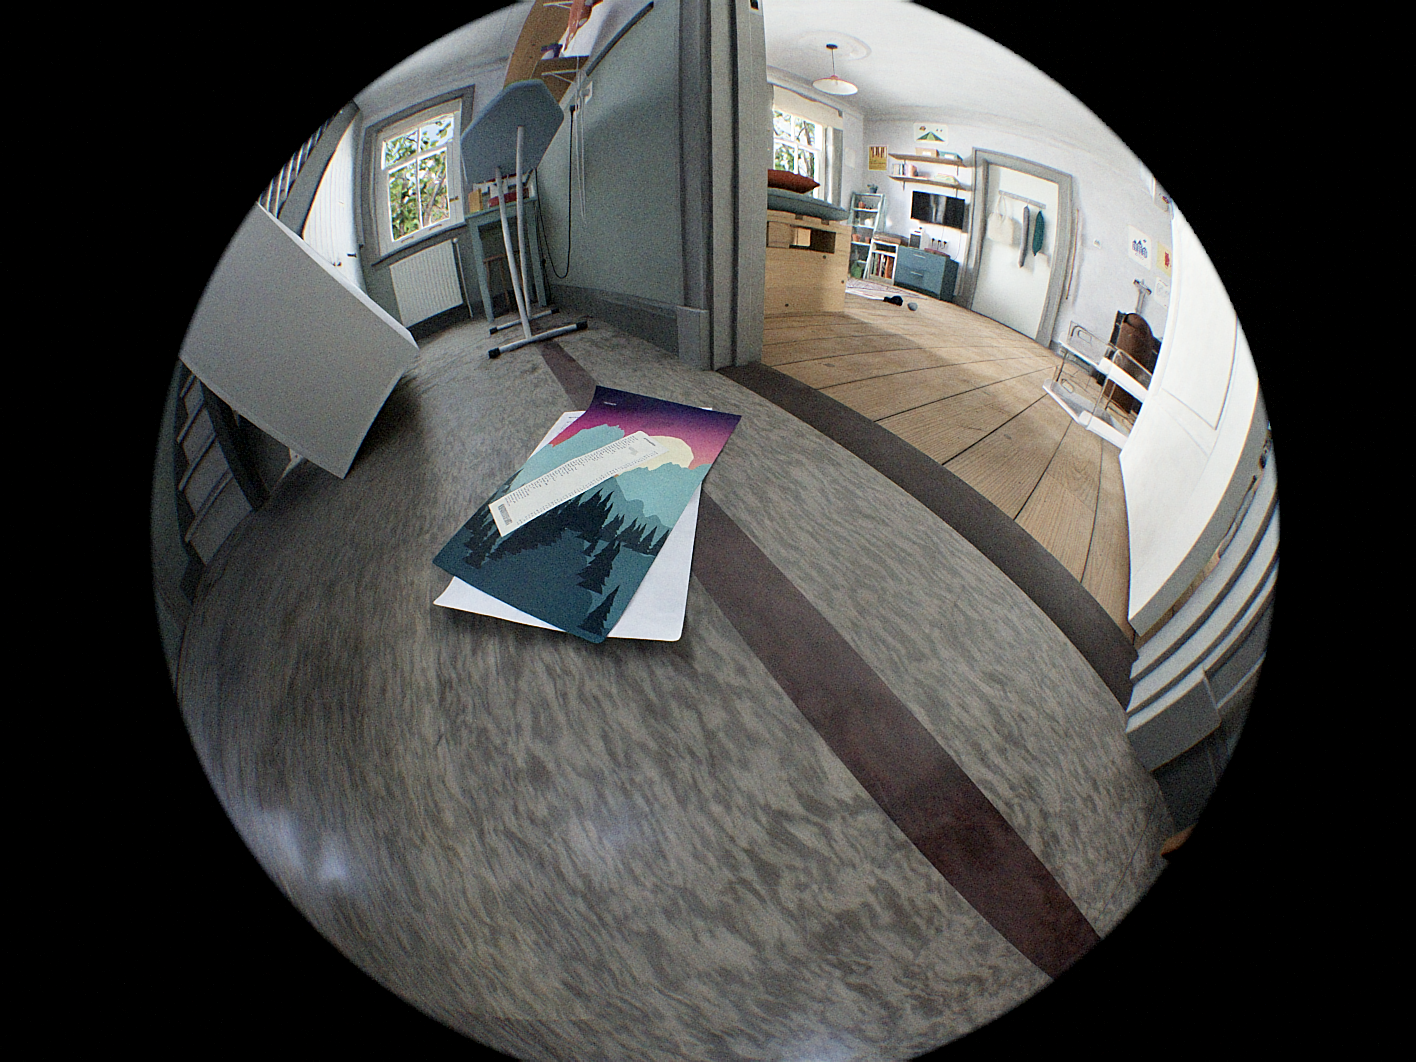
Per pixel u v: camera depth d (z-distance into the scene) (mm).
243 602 221
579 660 262
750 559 336
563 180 927
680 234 516
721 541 353
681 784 198
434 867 114
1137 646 204
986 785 168
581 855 154
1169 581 154
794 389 606
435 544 351
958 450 490
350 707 190
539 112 380
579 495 403
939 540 350
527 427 540
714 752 214
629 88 337
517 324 1332
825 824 173
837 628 282
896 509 386
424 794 159
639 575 321
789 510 384
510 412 592
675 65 210
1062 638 244
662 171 472
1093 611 253
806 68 1064
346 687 204
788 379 640
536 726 220
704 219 458
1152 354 887
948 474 432
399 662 239
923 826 158
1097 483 459
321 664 211
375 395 478
